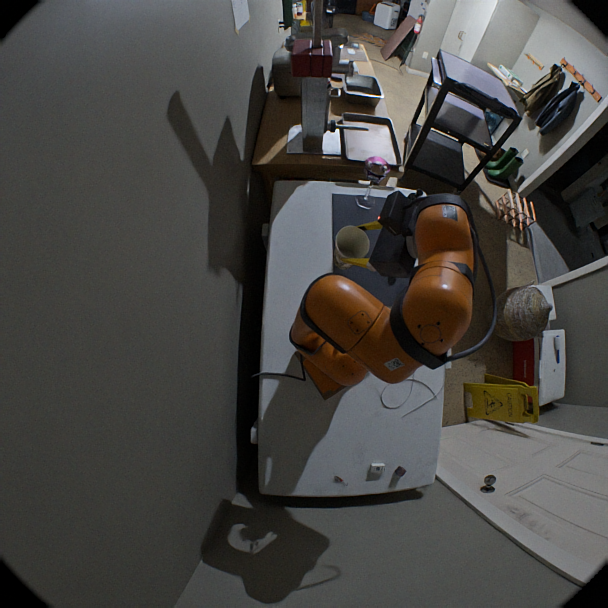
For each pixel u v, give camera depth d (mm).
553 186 2000
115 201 233
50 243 144
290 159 868
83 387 187
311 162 864
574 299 1229
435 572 272
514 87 1176
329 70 508
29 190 104
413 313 228
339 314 279
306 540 480
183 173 395
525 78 1086
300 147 875
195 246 490
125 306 275
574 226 1874
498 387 1197
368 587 274
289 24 1100
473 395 1416
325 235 828
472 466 803
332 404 713
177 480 356
